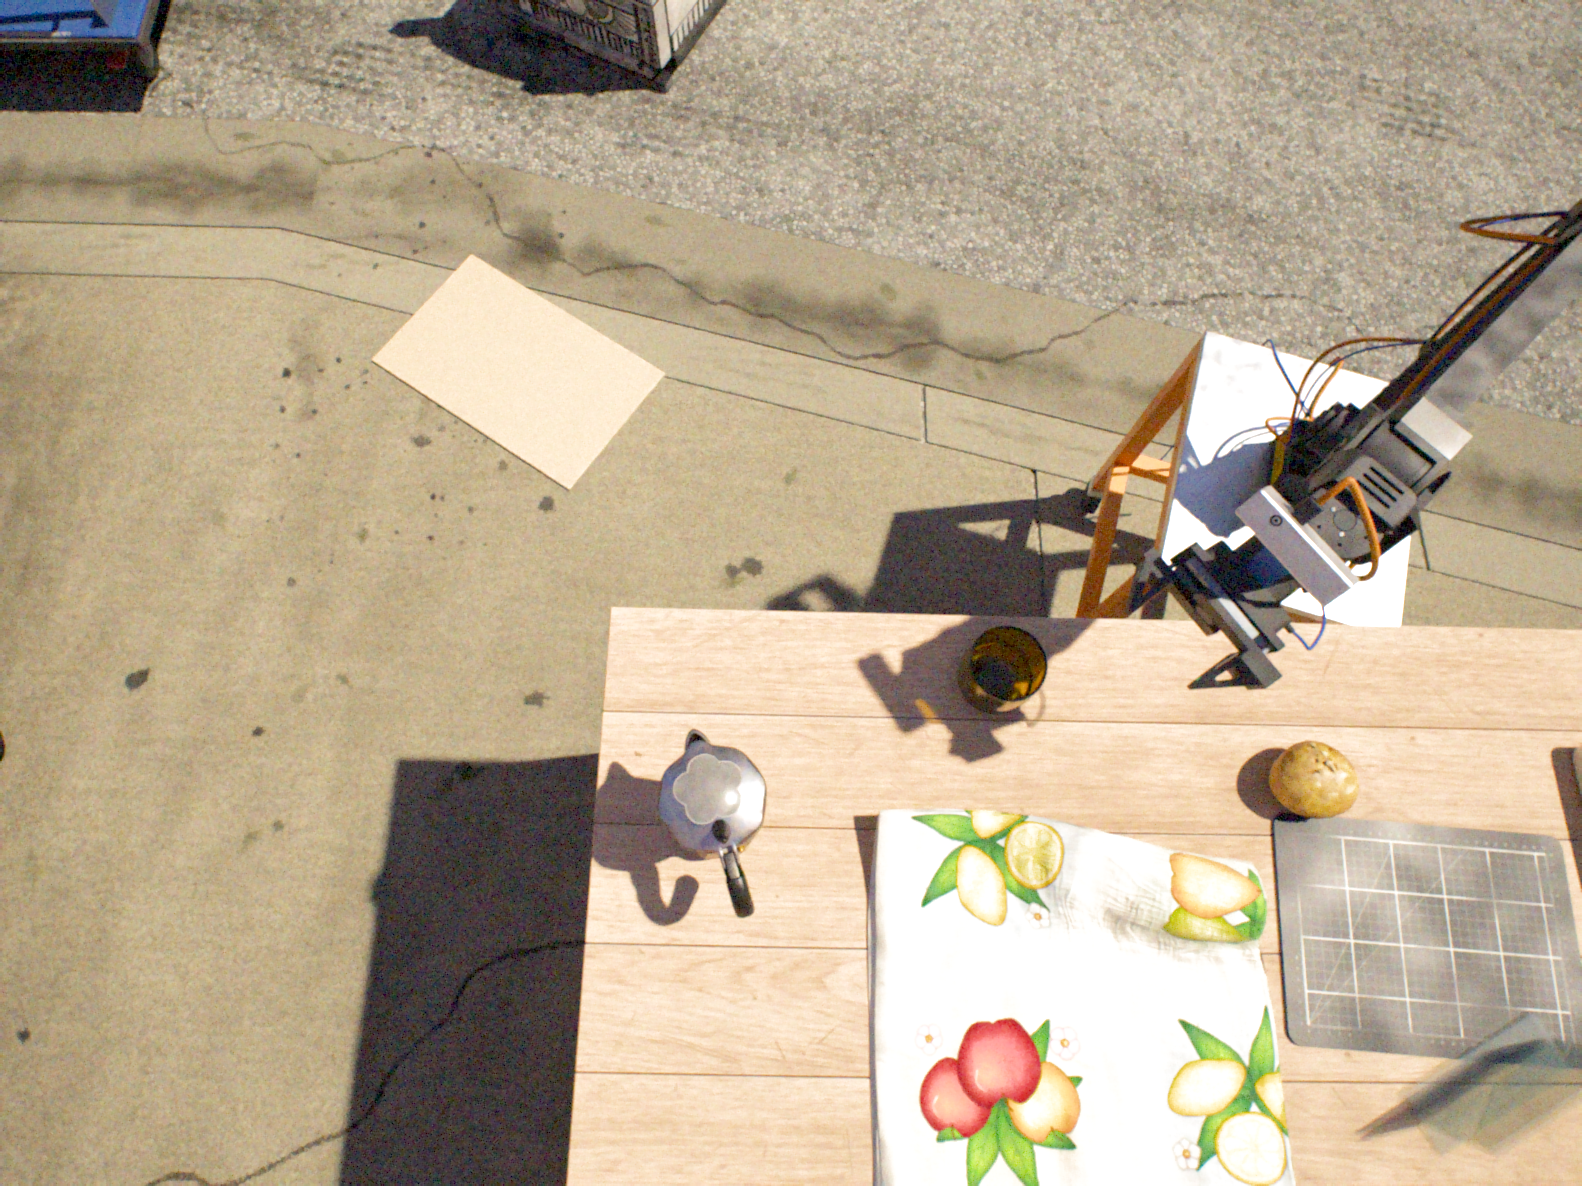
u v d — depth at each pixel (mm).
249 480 1856
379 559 1809
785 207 2087
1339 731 987
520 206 2075
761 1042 883
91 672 1729
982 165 2135
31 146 2103
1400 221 2111
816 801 954
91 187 2069
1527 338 756
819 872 932
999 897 917
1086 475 1894
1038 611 1802
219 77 2175
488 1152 1497
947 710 986
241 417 1899
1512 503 1894
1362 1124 869
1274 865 942
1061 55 2245
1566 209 2132
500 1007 1565
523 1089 1526
